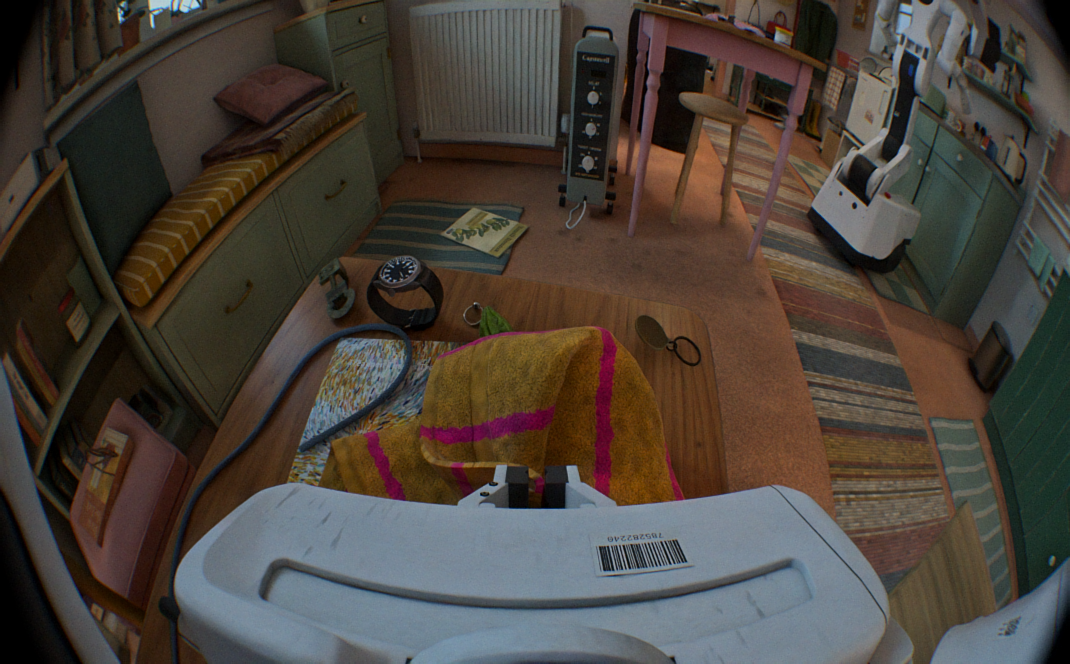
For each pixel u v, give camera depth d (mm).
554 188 1634
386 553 82
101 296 471
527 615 70
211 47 716
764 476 770
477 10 1282
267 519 82
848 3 1996
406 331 329
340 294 340
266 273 886
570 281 1210
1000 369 738
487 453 225
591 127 1168
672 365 311
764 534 86
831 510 688
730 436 848
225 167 792
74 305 380
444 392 247
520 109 1556
